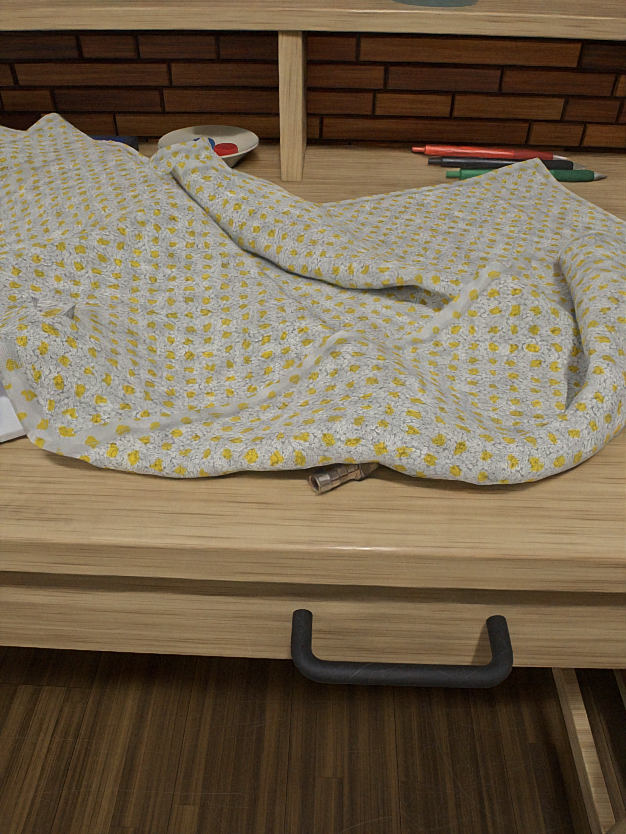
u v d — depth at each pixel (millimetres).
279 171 568
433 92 597
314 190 536
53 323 290
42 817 839
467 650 341
